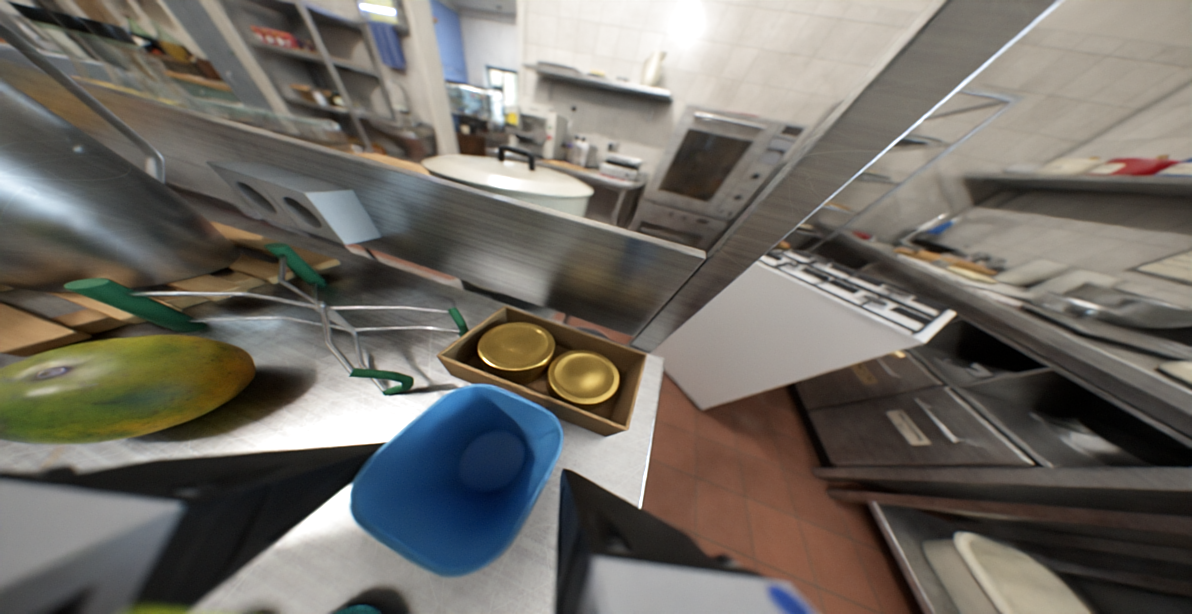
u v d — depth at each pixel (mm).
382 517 72
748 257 151
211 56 2034
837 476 891
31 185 138
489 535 80
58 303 188
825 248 1917
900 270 1047
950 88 82
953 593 614
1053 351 625
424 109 2134
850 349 601
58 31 1356
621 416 169
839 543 784
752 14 1215
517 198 418
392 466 89
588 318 263
